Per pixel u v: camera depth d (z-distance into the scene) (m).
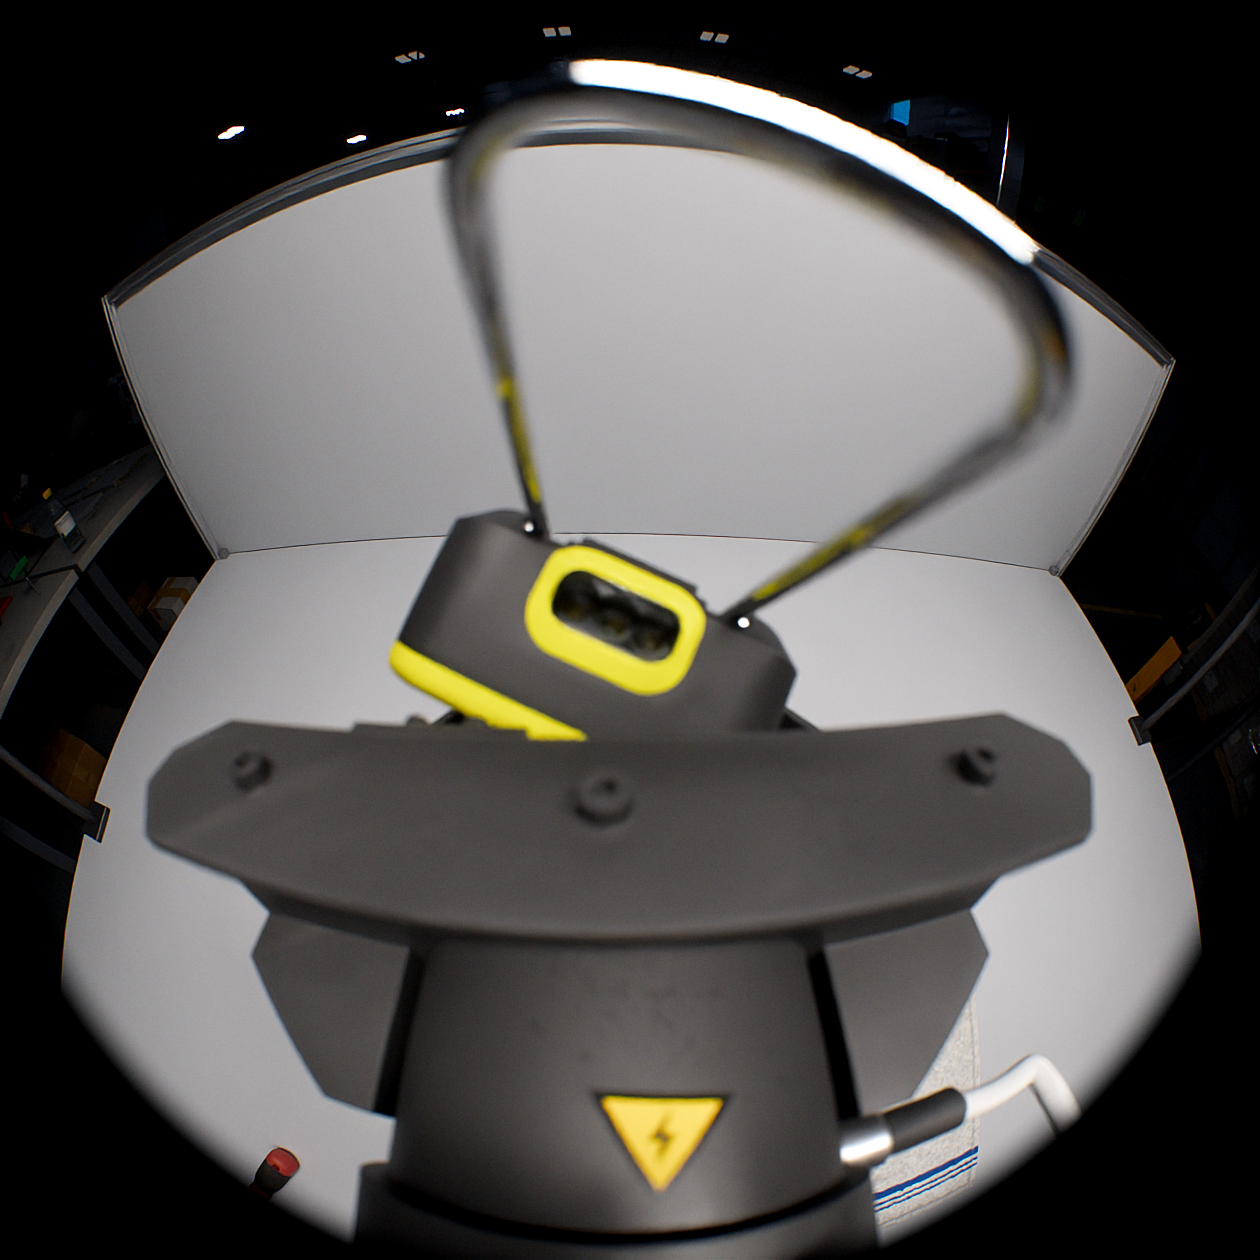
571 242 0.398
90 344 2.522
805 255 0.396
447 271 0.413
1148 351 0.318
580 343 0.503
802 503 0.693
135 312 0.307
